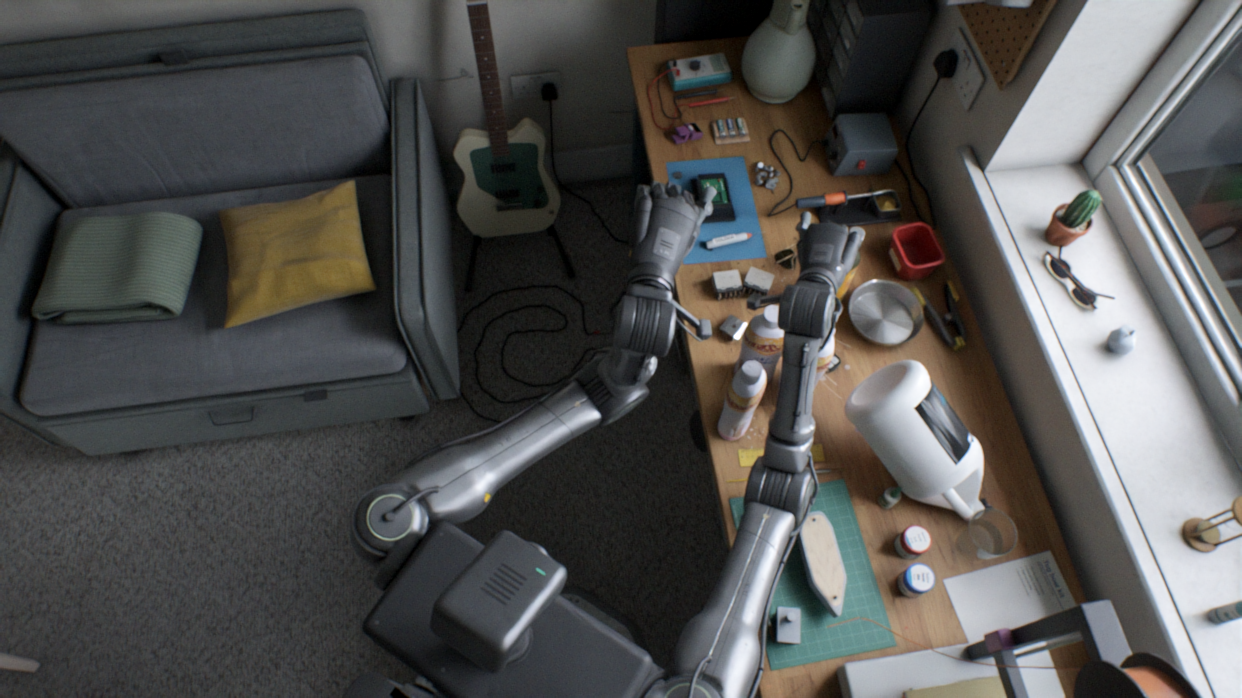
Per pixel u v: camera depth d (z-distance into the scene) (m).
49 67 1.998
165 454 2.331
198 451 2.336
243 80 1.991
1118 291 1.465
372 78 2.075
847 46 1.746
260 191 2.232
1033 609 1.386
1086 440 1.330
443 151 2.599
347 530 2.232
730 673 1.103
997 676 1.247
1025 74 1.419
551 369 2.467
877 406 1.344
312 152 2.191
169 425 2.137
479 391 2.431
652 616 2.131
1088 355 1.403
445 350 2.146
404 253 1.987
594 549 2.213
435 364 2.133
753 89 1.897
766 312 1.388
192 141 2.087
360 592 2.155
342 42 2.066
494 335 2.521
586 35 2.273
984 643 1.235
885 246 1.738
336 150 2.200
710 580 2.176
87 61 2.001
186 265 2.051
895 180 1.823
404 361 2.066
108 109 1.972
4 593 2.144
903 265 1.656
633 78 1.965
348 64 2.015
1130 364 1.395
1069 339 1.418
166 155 2.116
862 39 1.691
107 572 2.173
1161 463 1.311
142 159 2.117
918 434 1.343
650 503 2.274
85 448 2.187
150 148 2.087
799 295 1.208
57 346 2.004
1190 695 0.801
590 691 1.039
